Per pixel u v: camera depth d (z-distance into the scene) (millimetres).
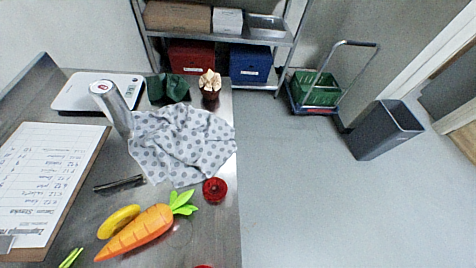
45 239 352
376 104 1476
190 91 642
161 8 1336
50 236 357
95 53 845
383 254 1216
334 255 1176
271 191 1370
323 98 1698
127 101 558
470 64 1811
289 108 1914
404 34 1192
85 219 383
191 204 426
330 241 1221
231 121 586
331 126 1839
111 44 973
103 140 489
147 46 1397
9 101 479
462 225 1403
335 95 1680
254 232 1195
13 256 334
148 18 1269
